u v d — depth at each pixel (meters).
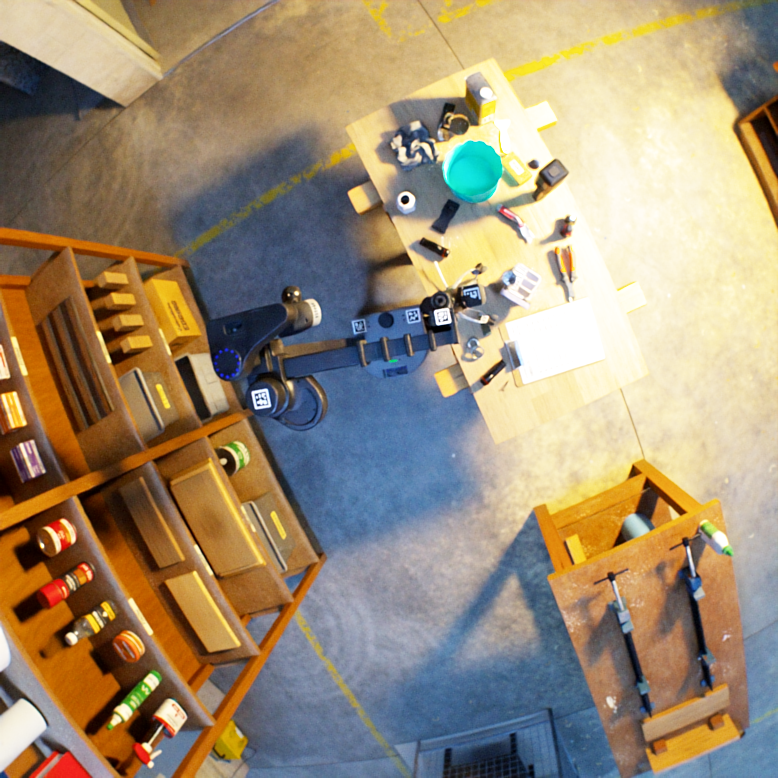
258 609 2.003
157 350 1.891
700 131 1.803
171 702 1.163
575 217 1.326
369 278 2.210
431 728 2.559
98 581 1.160
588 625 1.496
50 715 0.779
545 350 1.437
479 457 2.246
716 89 1.740
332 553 2.462
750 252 1.850
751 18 1.597
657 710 1.499
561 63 1.880
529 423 1.484
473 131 1.373
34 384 1.459
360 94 2.075
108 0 1.775
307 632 2.581
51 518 1.161
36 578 1.153
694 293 1.943
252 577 1.977
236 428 2.315
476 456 2.248
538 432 2.179
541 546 2.257
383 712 2.595
